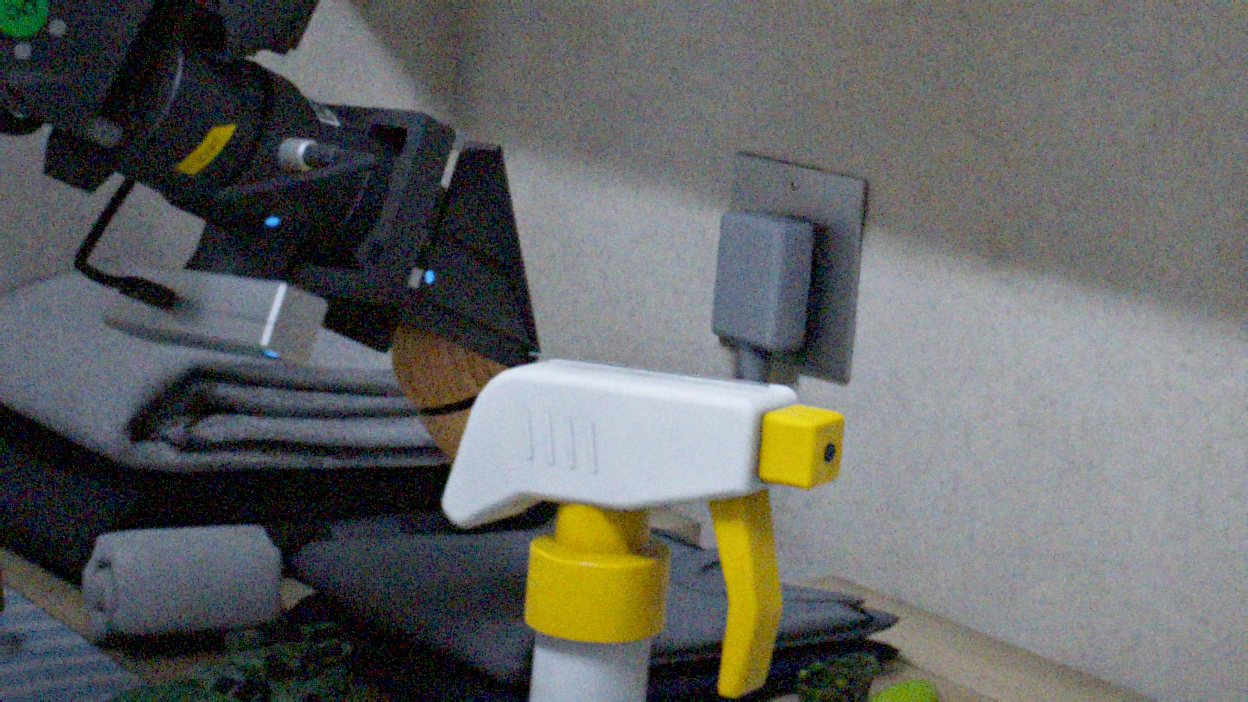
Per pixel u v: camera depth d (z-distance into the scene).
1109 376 1.302
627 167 1.597
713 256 1.534
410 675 1.161
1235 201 1.247
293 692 1.107
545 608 0.597
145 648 1.204
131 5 0.891
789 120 1.488
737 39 1.525
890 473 1.416
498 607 1.205
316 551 1.234
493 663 1.117
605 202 1.612
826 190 1.455
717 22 1.539
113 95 0.918
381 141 1.002
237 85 0.938
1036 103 1.346
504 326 1.034
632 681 0.603
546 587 0.597
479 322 1.018
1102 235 1.309
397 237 0.972
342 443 1.344
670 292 1.562
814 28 1.475
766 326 1.439
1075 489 1.316
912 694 1.170
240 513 1.329
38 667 1.155
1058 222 1.332
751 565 0.585
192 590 1.192
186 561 1.196
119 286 0.942
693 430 0.584
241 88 0.940
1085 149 1.320
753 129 1.511
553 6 1.660
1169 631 1.268
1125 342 1.295
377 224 0.992
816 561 1.457
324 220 0.978
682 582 1.300
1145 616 1.279
